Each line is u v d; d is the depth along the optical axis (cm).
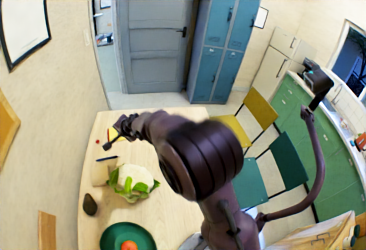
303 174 61.2
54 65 38.1
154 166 65.0
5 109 15.6
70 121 56.0
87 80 72.9
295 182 65.6
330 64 114.8
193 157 10.1
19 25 11.2
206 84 184.4
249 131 189.8
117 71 187.4
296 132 152.8
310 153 128.6
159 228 47.6
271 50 171.1
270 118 96.0
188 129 12.3
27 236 14.6
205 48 142.2
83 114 70.4
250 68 218.7
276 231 103.2
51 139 40.4
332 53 100.0
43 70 31.8
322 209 94.9
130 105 196.8
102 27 255.0
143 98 209.4
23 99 23.8
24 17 11.3
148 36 147.4
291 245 62.6
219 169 10.6
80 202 47.8
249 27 121.0
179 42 161.4
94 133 72.3
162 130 14.6
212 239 12.6
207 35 129.2
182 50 170.3
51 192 35.1
